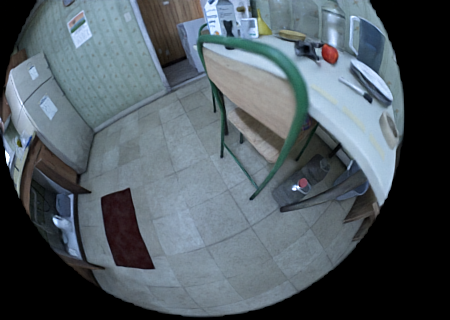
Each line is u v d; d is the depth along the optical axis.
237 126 0.536
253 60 0.311
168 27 2.206
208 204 0.690
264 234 0.450
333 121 0.125
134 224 0.608
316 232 0.290
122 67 1.310
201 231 0.559
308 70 0.230
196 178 0.845
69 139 0.922
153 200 0.761
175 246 0.488
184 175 0.880
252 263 0.313
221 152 0.866
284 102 0.177
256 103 0.243
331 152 0.595
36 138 0.412
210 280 0.257
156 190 0.821
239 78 0.248
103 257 0.280
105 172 1.007
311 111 0.167
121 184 0.889
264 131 0.481
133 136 1.314
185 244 0.497
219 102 0.556
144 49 1.310
